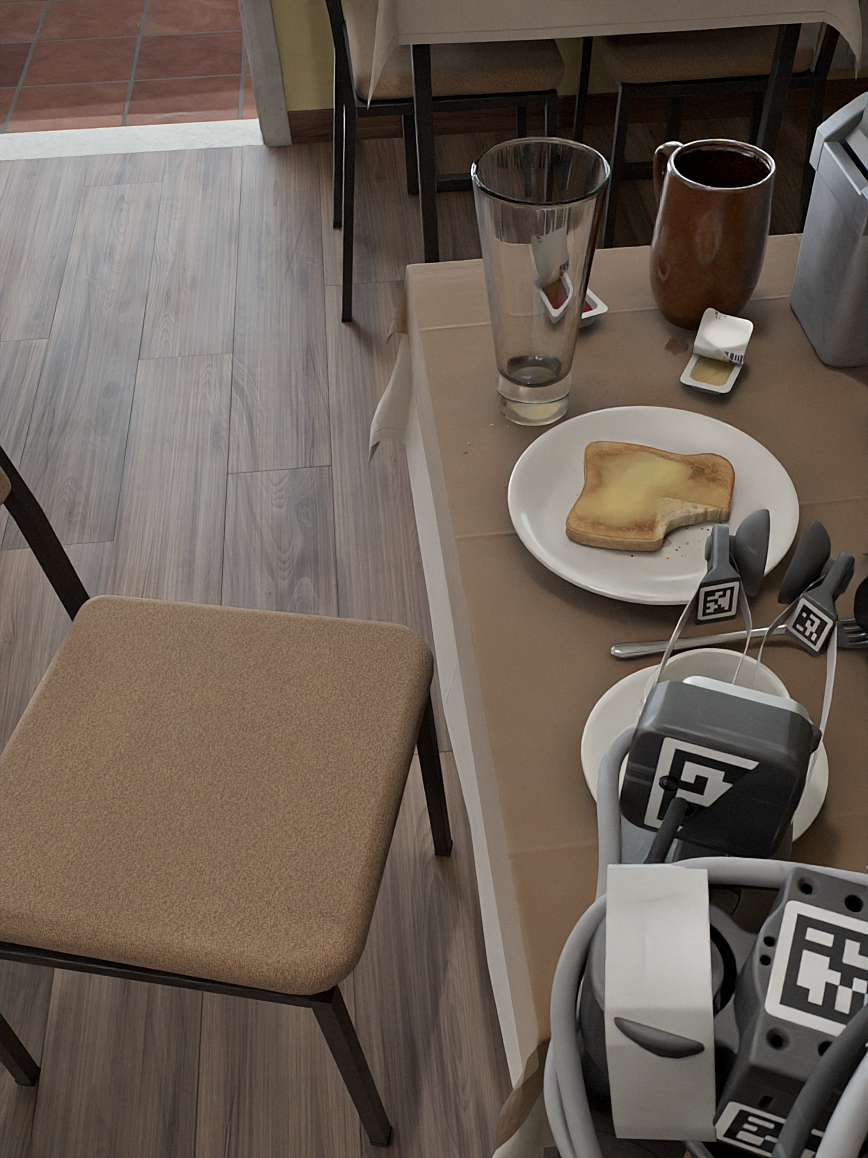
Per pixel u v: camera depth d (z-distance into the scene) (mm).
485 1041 1279
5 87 2874
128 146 2663
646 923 265
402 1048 1275
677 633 451
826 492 743
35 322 2199
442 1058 1267
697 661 576
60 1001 1312
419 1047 1275
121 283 2286
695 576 676
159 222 2439
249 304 2235
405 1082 1250
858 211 730
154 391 2056
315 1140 1211
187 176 2568
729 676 583
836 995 233
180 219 2447
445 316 876
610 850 322
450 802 1485
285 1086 1248
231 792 947
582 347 848
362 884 894
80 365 2108
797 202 2477
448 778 1509
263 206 2480
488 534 719
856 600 656
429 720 1177
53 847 914
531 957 534
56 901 883
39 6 3209
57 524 1832
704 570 681
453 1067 1260
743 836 326
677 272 813
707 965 256
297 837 918
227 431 1981
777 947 240
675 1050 250
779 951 239
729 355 809
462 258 2339
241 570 1761
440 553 890
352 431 1979
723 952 277
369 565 1766
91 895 886
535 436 782
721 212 769
